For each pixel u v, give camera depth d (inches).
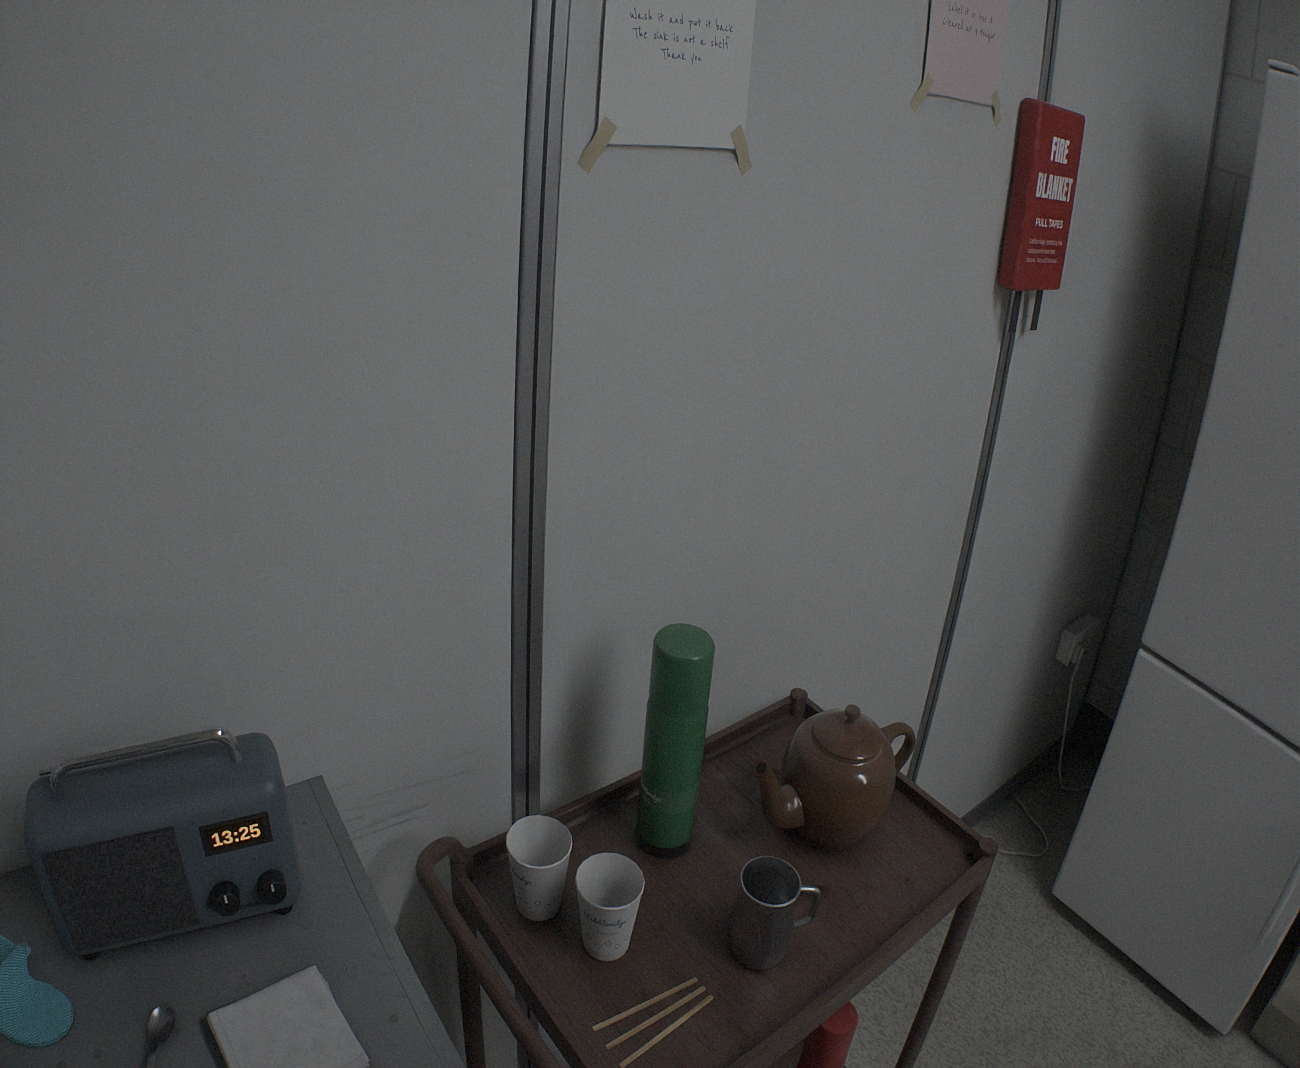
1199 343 80.02
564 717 46.15
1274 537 56.08
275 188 28.38
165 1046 24.98
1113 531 85.85
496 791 45.07
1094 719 98.03
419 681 39.74
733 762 51.03
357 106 29.07
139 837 25.95
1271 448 55.33
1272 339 53.84
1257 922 59.56
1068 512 76.35
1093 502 79.56
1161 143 66.12
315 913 31.27
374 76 29.01
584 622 44.65
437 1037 27.64
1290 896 56.85
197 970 27.91
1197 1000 64.85
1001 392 61.25
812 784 43.66
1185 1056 63.05
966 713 76.95
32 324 24.52
